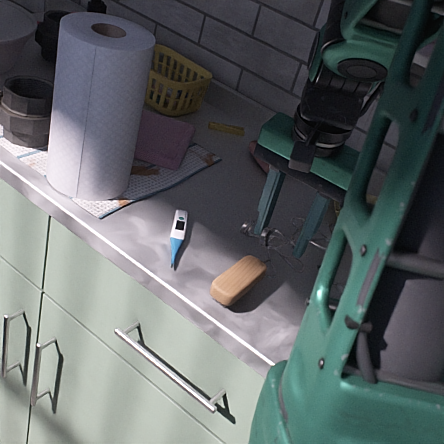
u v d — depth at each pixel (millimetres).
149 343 851
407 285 273
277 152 705
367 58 508
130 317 856
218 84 1191
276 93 1137
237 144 1110
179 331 802
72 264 895
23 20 1143
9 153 895
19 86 923
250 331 722
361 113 661
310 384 297
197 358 800
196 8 1175
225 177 1001
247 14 1113
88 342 946
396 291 276
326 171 681
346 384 276
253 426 368
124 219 837
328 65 545
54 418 1110
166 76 1261
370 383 281
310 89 637
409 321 276
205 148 1065
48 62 1186
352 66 525
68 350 992
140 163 965
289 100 1126
